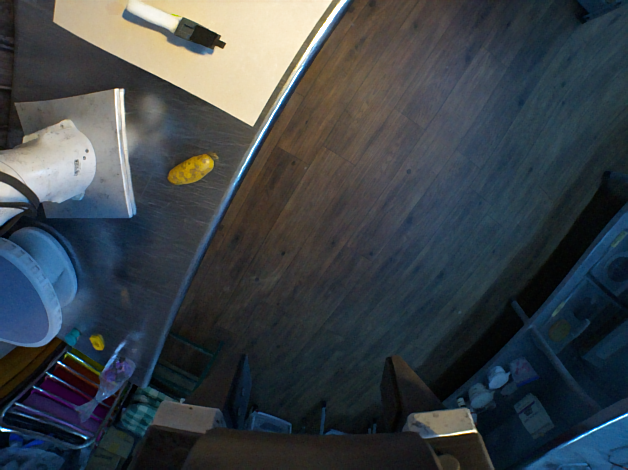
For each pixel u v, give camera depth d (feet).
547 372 5.559
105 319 2.615
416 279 5.734
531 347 5.217
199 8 1.618
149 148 1.992
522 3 3.754
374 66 4.337
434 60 4.246
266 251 5.566
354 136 4.769
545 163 4.776
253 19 1.660
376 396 7.057
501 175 4.915
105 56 1.722
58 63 1.725
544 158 4.742
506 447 6.124
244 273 5.752
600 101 4.261
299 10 1.637
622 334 4.563
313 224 5.351
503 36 3.982
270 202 5.214
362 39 4.177
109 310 2.566
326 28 1.695
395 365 0.373
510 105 4.431
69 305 2.581
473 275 5.690
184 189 2.107
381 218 5.283
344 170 4.983
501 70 4.213
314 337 6.309
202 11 1.628
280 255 5.590
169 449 0.198
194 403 0.301
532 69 4.149
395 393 0.337
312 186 5.096
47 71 1.745
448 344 6.381
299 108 4.620
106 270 2.392
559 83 4.195
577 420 5.164
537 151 4.703
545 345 4.472
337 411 7.309
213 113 1.905
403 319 6.101
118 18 1.617
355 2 3.941
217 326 6.272
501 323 6.172
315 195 5.154
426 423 0.267
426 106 4.542
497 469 5.991
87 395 3.956
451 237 5.390
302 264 5.651
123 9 1.595
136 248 2.298
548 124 4.495
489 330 6.244
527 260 5.551
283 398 7.130
